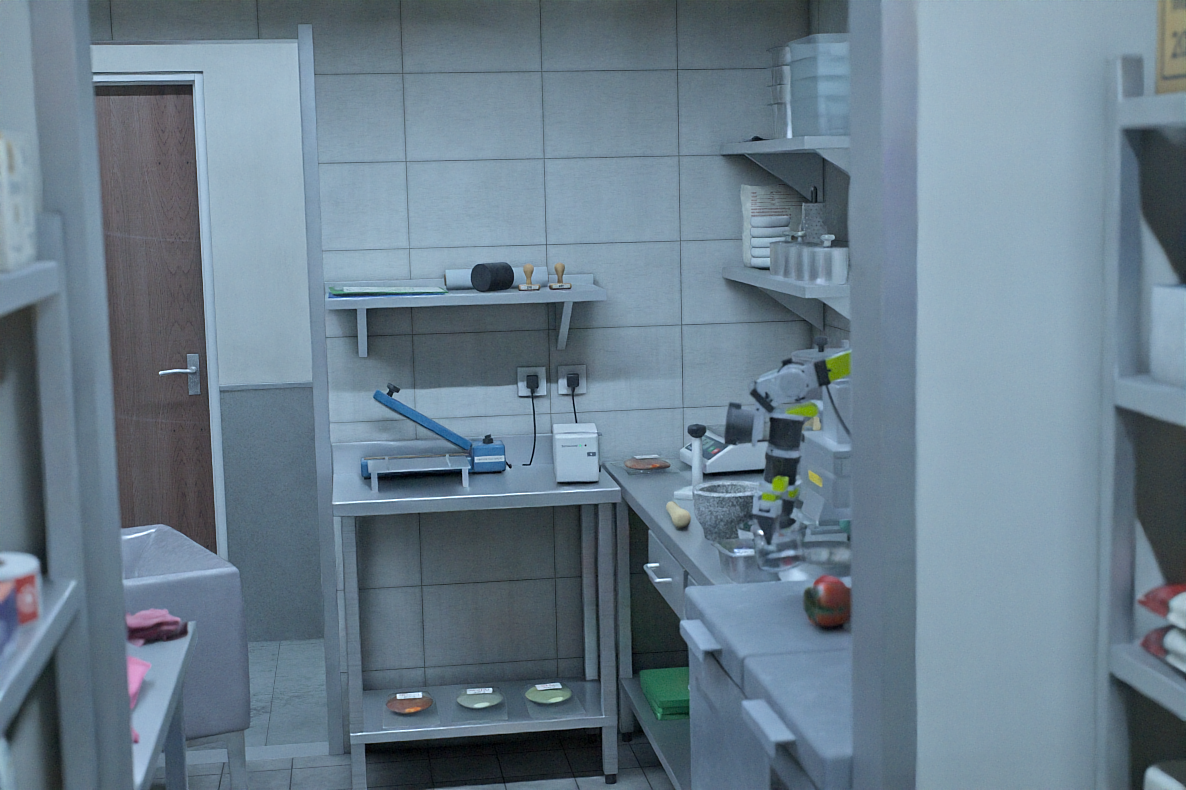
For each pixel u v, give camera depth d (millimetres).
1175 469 2046
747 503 3847
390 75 4800
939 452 1998
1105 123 1978
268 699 5571
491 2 4817
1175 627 1906
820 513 3300
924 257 1965
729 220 5000
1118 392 1946
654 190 4955
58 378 1776
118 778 1897
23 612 1593
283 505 6224
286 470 6210
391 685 5020
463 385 4942
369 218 4841
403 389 4917
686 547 3841
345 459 4901
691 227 4985
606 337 4988
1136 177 1928
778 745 2434
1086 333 2007
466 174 4867
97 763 1891
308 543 6256
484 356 4940
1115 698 2005
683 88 4931
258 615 6261
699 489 3936
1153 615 2066
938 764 2047
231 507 6197
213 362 6137
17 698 1464
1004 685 2047
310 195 4806
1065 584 2043
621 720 5061
